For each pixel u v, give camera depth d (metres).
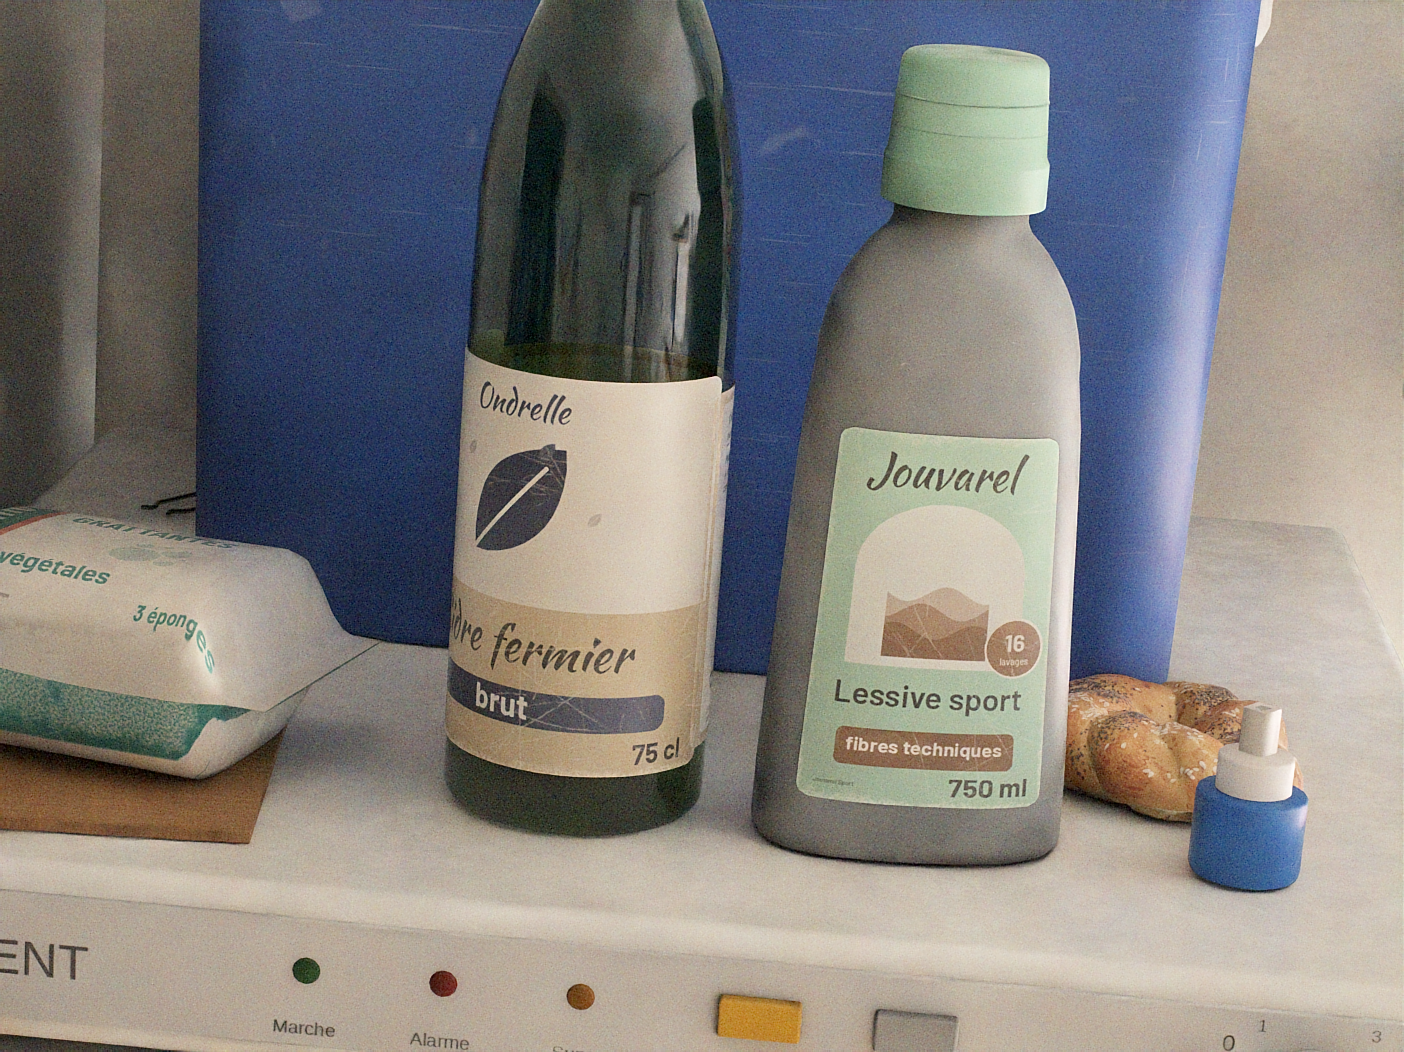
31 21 1.381
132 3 1.507
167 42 1.510
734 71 1.132
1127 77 1.124
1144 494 1.166
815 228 1.145
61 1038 0.982
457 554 1.023
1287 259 1.500
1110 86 1.125
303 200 1.155
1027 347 0.977
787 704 1.010
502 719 1.012
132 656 1.004
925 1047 0.956
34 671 1.016
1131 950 0.965
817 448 0.991
